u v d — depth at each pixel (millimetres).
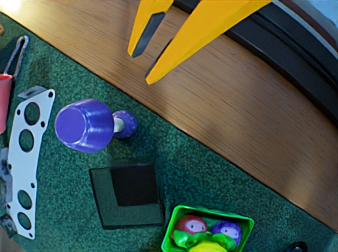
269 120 297
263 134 297
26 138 304
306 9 328
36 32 308
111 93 303
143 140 300
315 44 279
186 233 240
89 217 299
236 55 300
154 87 301
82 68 305
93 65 304
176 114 300
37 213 301
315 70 278
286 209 293
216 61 301
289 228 292
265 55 283
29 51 308
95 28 305
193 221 252
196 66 301
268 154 296
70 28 307
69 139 135
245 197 296
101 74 303
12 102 306
